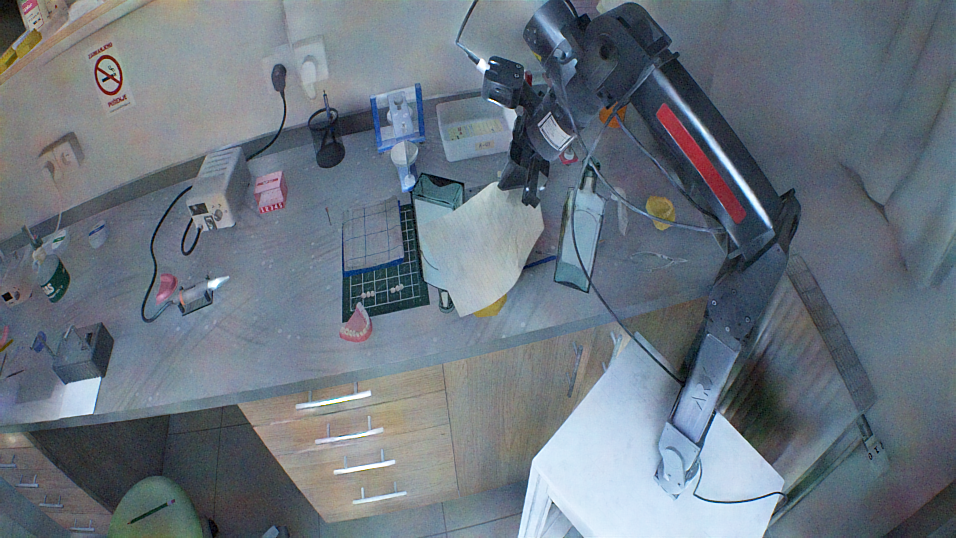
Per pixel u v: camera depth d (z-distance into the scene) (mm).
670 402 766
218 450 1452
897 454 699
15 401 632
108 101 848
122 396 683
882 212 694
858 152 719
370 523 1351
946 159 483
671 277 867
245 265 881
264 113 1046
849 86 764
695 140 383
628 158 1087
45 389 665
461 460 1139
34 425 621
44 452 744
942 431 567
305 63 939
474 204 634
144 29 789
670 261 892
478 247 667
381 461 990
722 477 679
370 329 784
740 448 706
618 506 664
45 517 973
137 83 860
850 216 829
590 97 463
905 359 682
